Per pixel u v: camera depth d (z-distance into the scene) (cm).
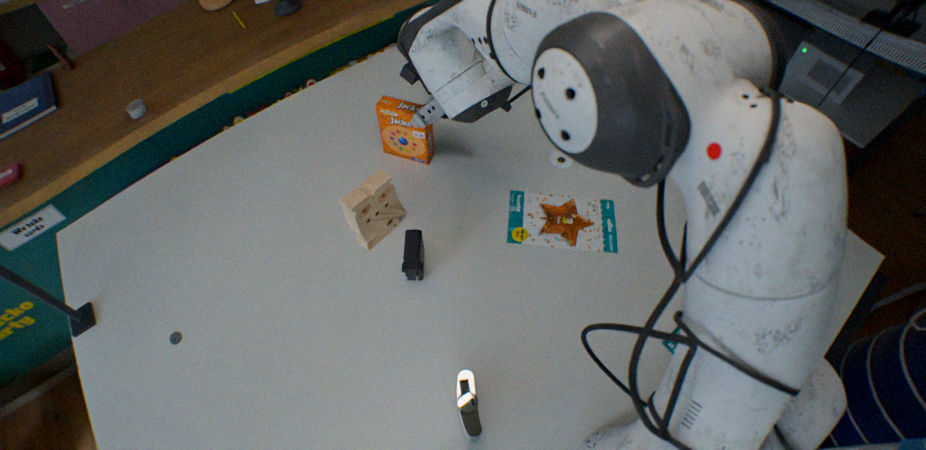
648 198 91.2
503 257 84.6
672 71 23.3
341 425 67.9
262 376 72.6
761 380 24.6
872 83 207.8
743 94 24.1
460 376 63.9
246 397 70.4
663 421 27.7
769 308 23.1
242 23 120.0
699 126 23.7
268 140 104.8
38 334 126.1
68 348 138.6
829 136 20.0
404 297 80.6
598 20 24.4
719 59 24.3
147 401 69.3
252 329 77.6
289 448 65.7
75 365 149.7
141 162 117.6
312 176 97.6
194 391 70.7
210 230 90.3
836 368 127.7
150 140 115.3
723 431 27.1
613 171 27.2
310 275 83.7
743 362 25.4
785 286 22.2
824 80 198.2
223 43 115.6
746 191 21.7
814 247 21.0
